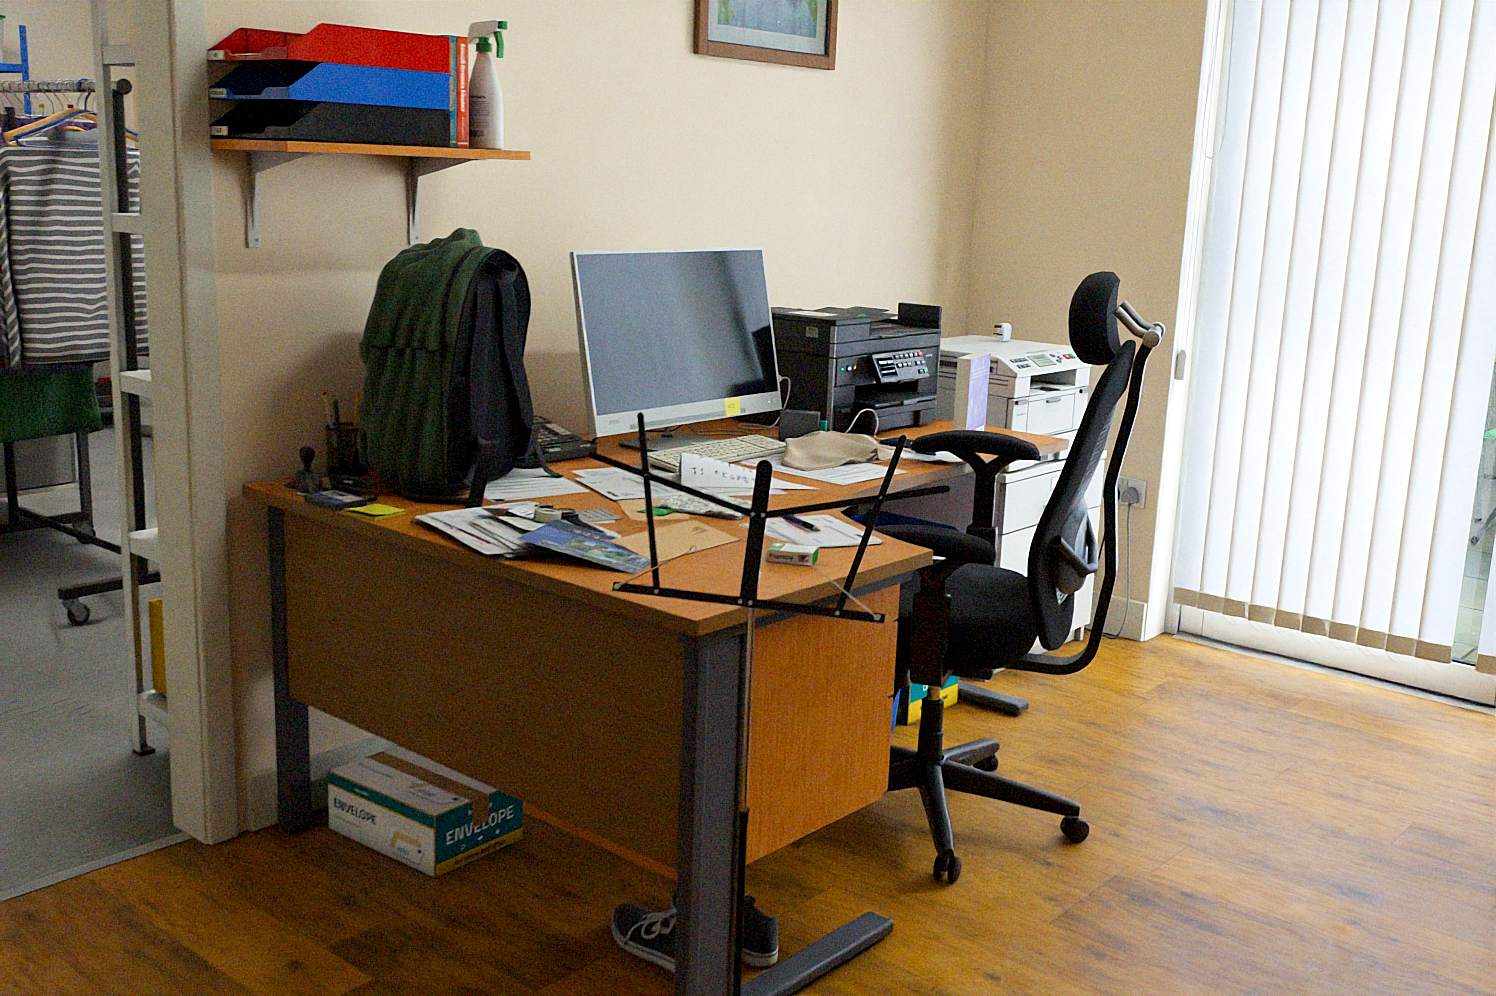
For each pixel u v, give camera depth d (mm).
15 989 2457
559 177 3403
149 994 2457
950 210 4629
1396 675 4209
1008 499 4014
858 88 4178
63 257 4374
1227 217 4268
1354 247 4046
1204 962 2683
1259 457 4308
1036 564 2816
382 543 2695
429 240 3159
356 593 2772
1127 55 4322
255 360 2896
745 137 3857
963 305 4777
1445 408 3960
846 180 4207
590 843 3061
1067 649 4441
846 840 3118
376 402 2795
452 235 2855
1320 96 4050
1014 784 3163
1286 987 2609
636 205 3602
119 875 2853
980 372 3613
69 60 7738
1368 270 4038
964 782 3183
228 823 3009
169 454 2863
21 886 2792
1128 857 3088
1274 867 3068
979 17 4570
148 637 4239
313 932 2672
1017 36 4542
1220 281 4308
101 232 4458
